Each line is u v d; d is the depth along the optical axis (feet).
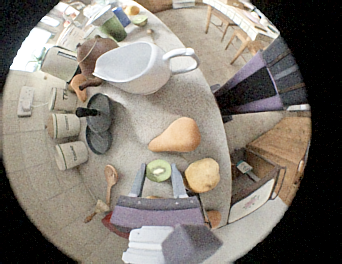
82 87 0.492
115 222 0.198
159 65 0.400
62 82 1.125
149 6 2.476
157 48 0.379
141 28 0.701
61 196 0.605
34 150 0.478
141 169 0.594
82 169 1.104
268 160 1.076
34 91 0.518
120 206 0.277
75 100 1.004
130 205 0.291
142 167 0.618
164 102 0.699
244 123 2.758
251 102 0.962
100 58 0.457
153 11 3.059
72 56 0.734
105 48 0.509
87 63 0.518
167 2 2.190
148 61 0.624
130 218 0.227
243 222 0.733
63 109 0.885
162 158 0.731
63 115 0.792
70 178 0.910
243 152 2.490
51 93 0.725
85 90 0.904
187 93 0.647
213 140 0.614
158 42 0.669
